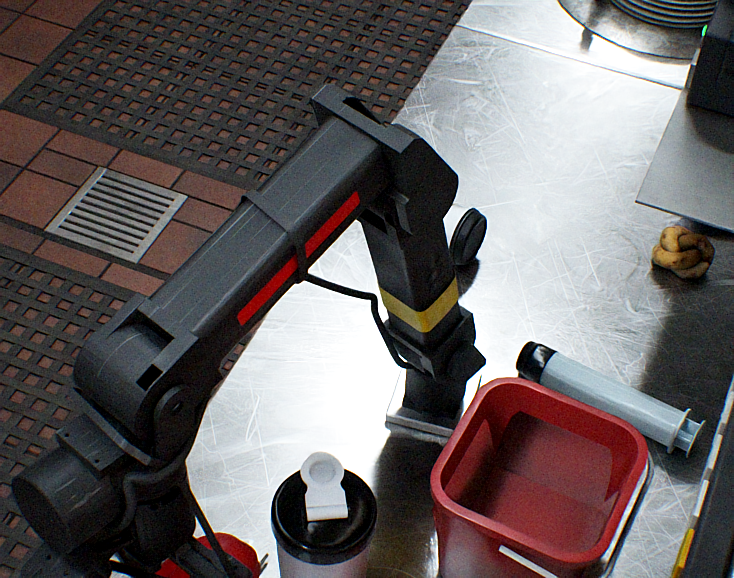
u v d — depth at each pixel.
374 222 0.987
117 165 2.839
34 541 2.198
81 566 0.879
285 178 0.878
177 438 0.854
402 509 1.207
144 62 3.075
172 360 0.814
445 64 1.657
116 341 0.828
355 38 3.173
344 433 1.263
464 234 1.373
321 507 1.019
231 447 1.246
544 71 1.656
